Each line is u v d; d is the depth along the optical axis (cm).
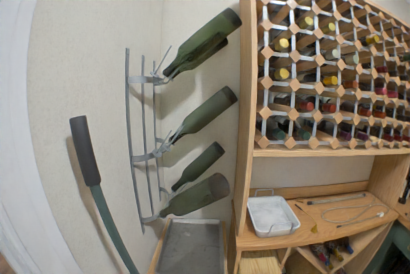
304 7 47.2
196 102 85.1
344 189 89.7
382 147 58.2
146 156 57.7
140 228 60.1
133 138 57.4
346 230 59.2
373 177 83.6
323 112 63.1
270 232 62.8
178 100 85.4
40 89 19.8
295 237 62.4
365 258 70.7
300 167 89.3
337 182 90.1
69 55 25.2
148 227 68.4
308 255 65.3
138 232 58.0
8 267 66.2
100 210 27.4
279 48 51.2
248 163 58.8
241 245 61.5
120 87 46.8
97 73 35.3
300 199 87.1
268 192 92.3
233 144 88.6
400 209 58.8
